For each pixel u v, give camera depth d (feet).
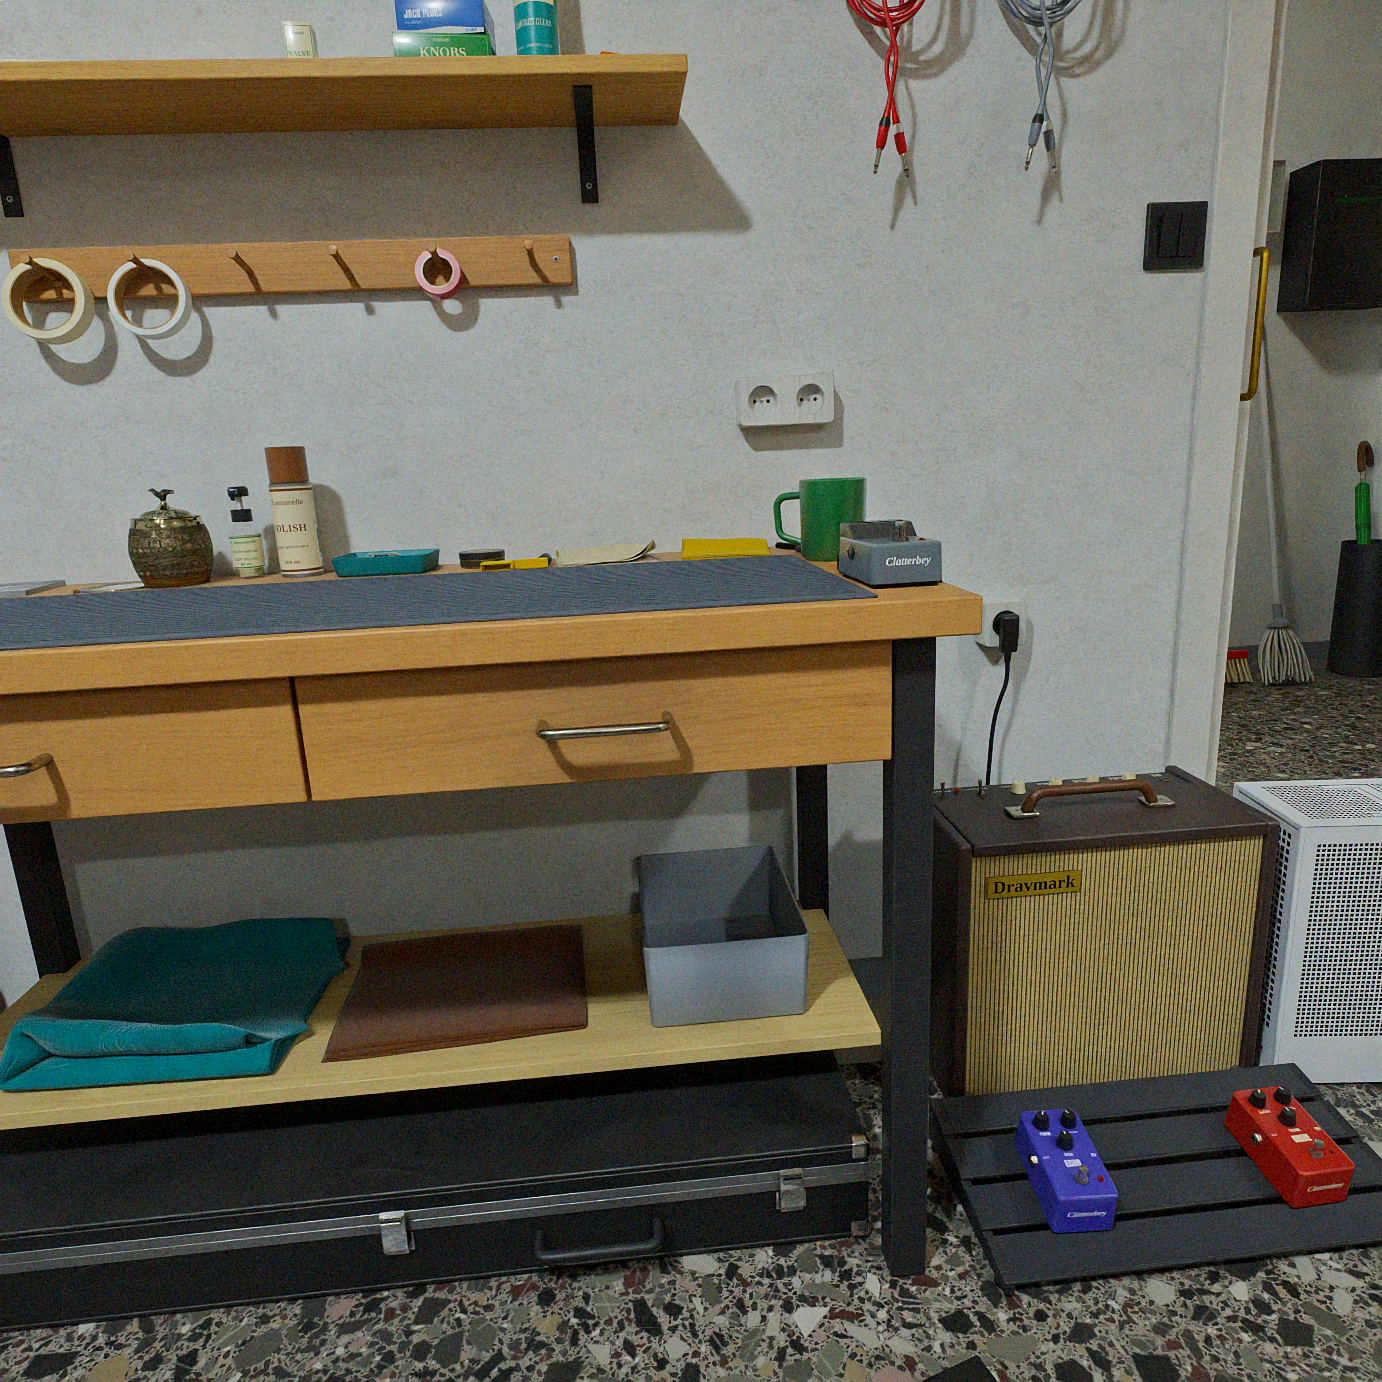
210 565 3.875
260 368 4.024
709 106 3.945
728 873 4.464
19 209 3.788
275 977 4.076
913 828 2.892
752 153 4.002
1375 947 3.992
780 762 2.773
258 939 4.254
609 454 4.241
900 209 4.110
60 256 3.803
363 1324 3.215
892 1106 3.130
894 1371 2.965
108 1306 3.247
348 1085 3.431
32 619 2.943
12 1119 3.341
